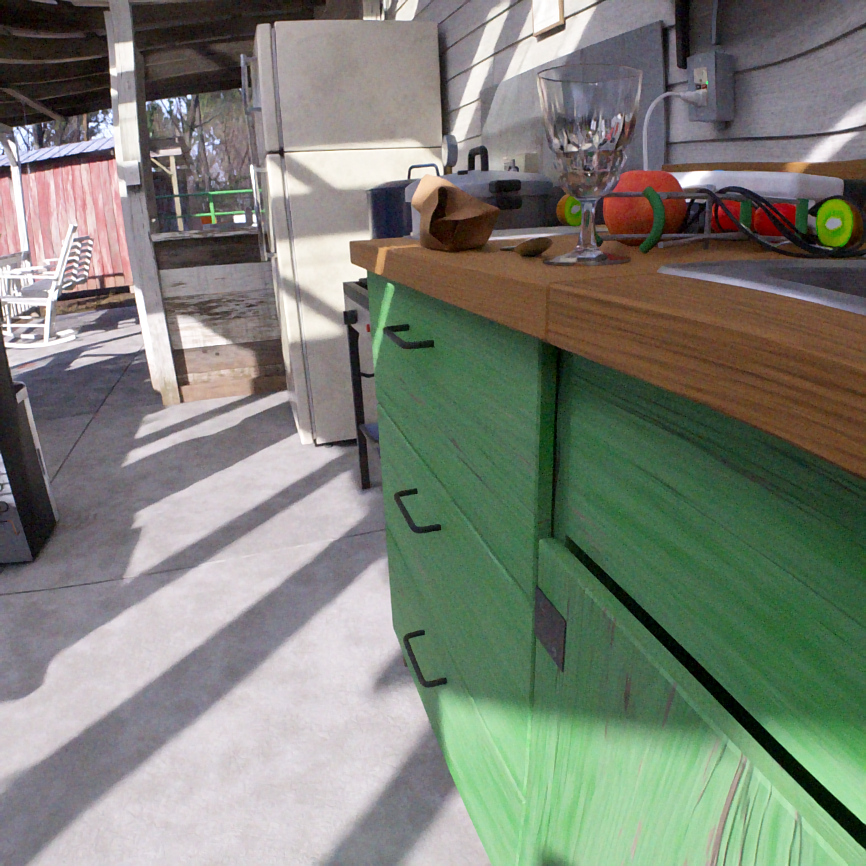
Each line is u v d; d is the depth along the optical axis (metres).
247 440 2.637
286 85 2.002
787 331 0.210
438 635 0.862
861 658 0.219
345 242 2.230
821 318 0.233
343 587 1.571
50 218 7.847
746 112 0.899
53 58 4.073
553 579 0.463
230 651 1.358
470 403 0.589
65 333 5.543
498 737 0.652
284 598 1.540
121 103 2.661
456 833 0.909
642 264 0.432
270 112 2.017
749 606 0.287
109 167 7.876
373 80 2.075
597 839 0.434
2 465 1.605
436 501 0.769
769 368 0.209
